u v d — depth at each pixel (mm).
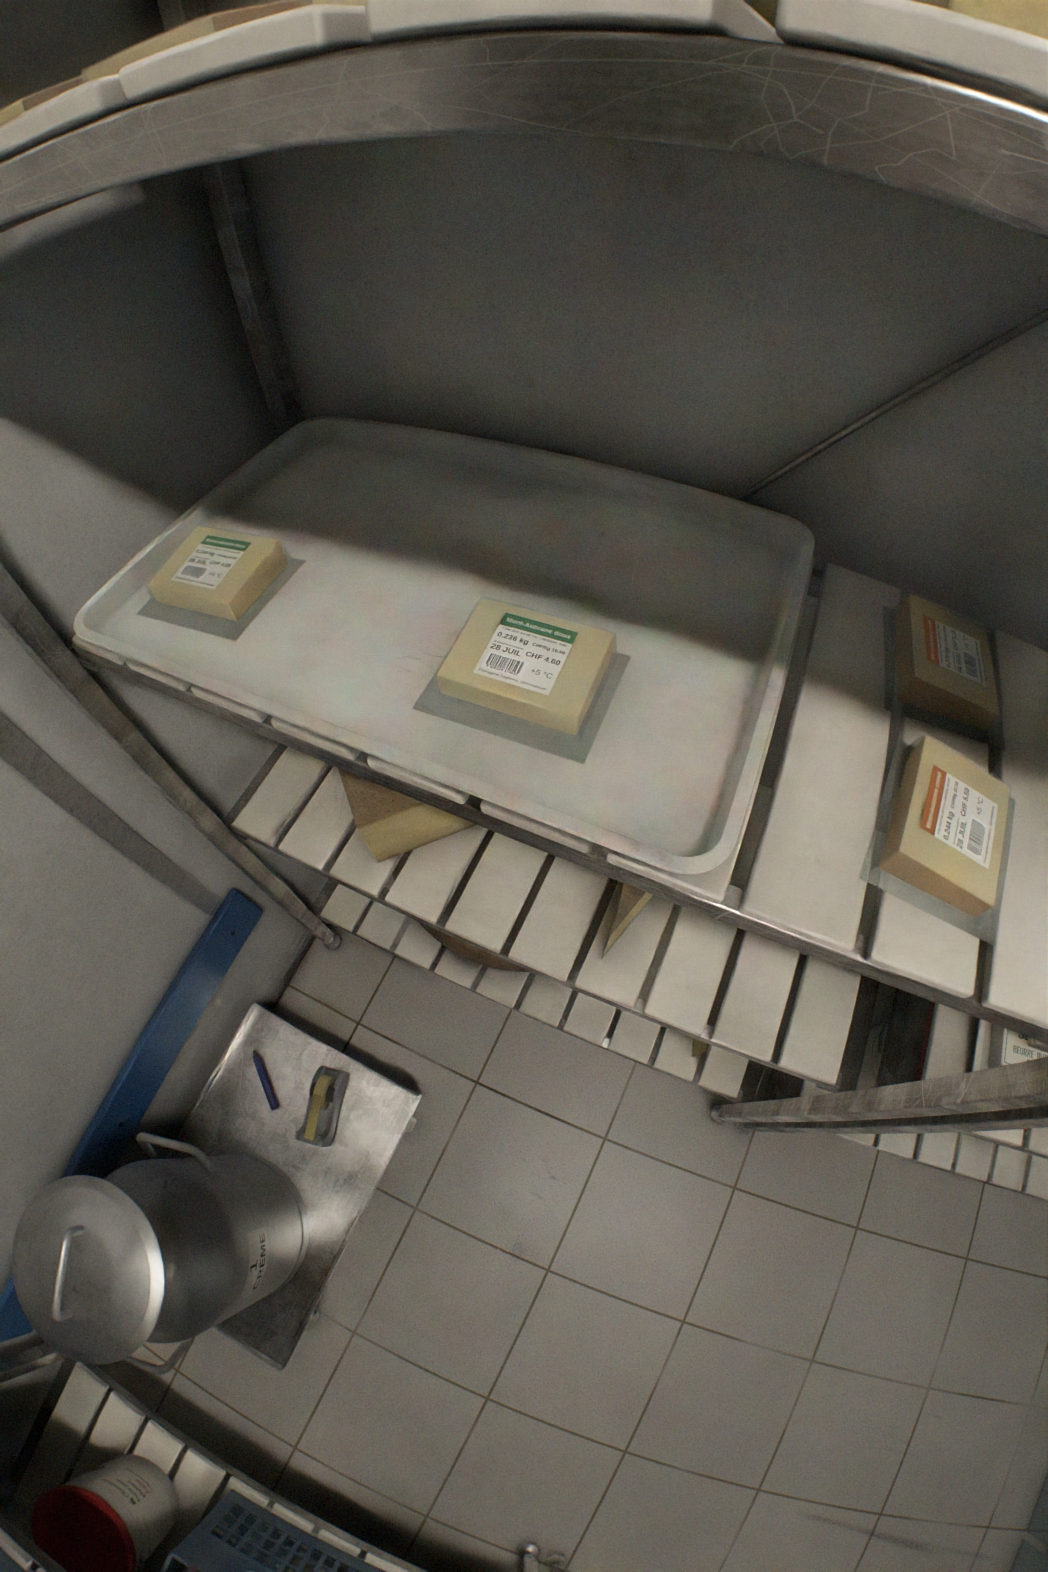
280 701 442
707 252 379
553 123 90
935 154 70
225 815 931
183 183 408
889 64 61
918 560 525
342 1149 1028
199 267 483
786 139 79
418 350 550
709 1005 720
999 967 343
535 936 766
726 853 353
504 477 593
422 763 383
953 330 347
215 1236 681
